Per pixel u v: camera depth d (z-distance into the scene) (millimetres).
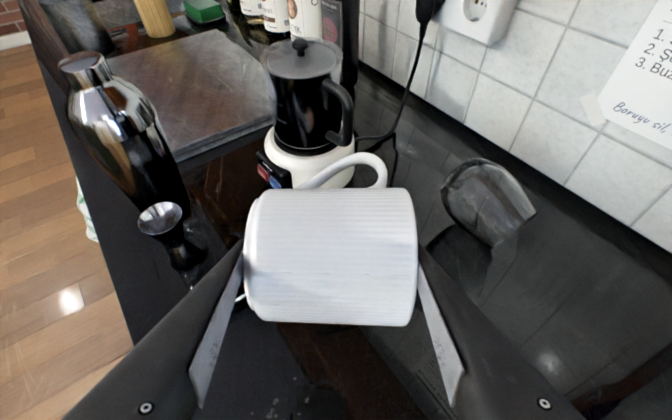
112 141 369
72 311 1383
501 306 409
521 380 112
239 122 621
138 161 399
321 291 176
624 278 430
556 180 537
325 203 187
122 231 490
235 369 369
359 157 237
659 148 411
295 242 175
